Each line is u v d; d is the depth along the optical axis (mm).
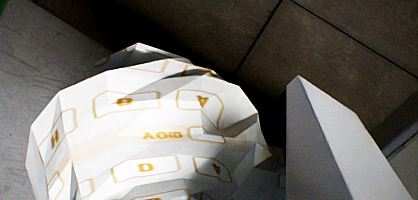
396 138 433
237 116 139
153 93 135
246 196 133
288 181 127
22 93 2194
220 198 132
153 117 133
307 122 132
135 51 146
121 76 137
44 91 2204
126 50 148
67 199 136
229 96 138
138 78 137
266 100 2277
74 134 135
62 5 2258
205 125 133
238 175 133
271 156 137
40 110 2190
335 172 120
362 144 135
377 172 129
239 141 133
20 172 2144
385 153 447
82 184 131
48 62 2225
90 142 133
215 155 131
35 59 2222
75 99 138
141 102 134
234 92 138
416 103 432
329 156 123
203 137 132
